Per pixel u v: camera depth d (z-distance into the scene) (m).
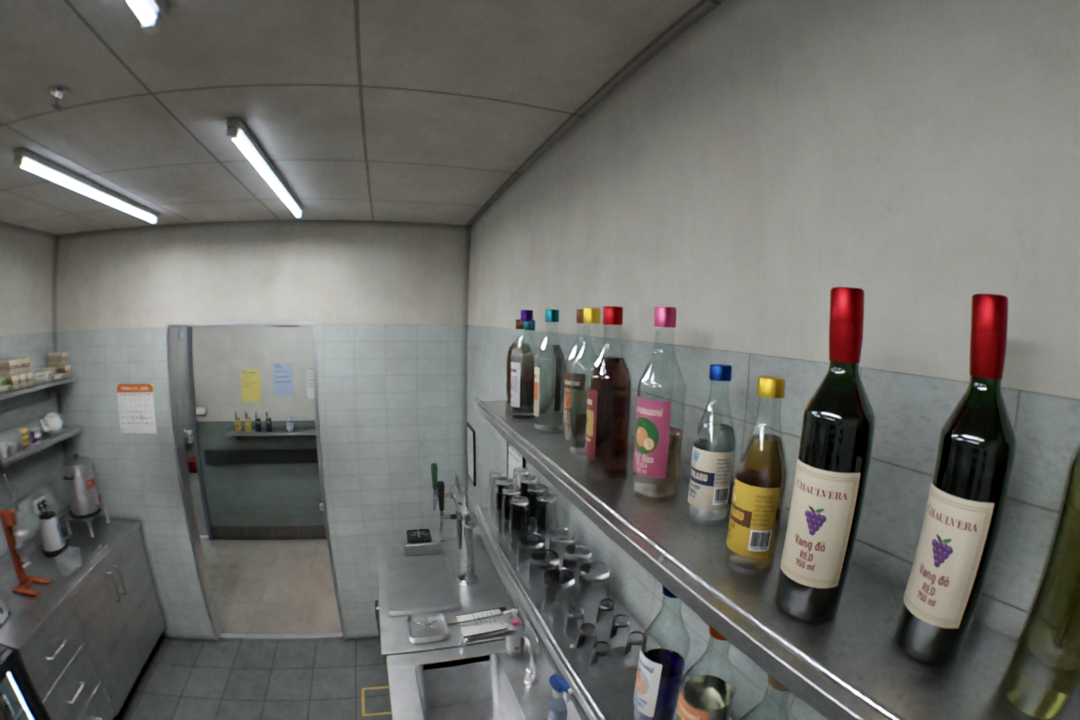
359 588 2.691
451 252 2.739
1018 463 0.277
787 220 0.563
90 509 1.703
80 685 1.048
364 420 2.630
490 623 1.782
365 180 1.724
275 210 2.054
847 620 0.352
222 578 3.012
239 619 2.575
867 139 0.425
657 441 0.680
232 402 3.619
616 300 1.036
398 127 1.222
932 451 0.372
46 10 0.288
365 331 2.583
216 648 2.204
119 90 0.641
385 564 2.167
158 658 1.896
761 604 0.401
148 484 2.064
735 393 0.678
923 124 0.351
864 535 0.447
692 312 0.778
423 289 2.696
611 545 1.063
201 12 0.516
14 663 0.667
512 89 1.022
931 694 0.229
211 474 3.567
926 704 0.221
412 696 1.301
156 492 2.091
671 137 0.806
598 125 1.095
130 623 1.676
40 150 0.710
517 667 1.516
